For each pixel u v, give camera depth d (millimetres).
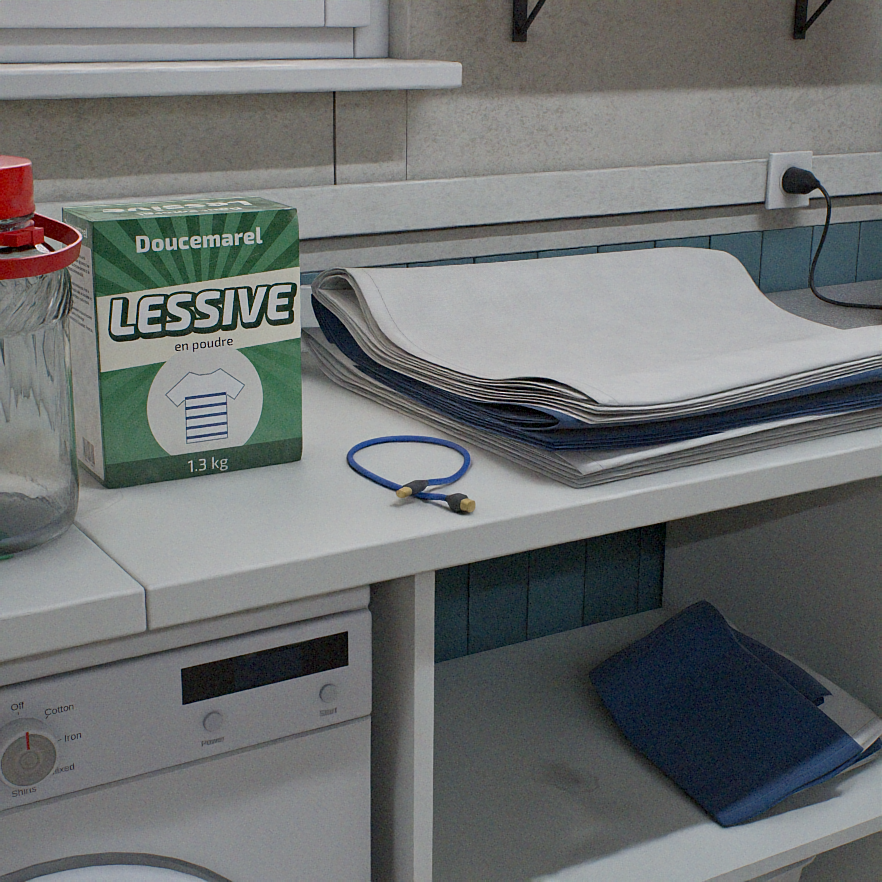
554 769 1794
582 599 2214
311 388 1670
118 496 1307
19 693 1138
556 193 1988
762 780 1719
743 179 2150
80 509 1273
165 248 1292
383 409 1588
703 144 2126
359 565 1202
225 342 1341
